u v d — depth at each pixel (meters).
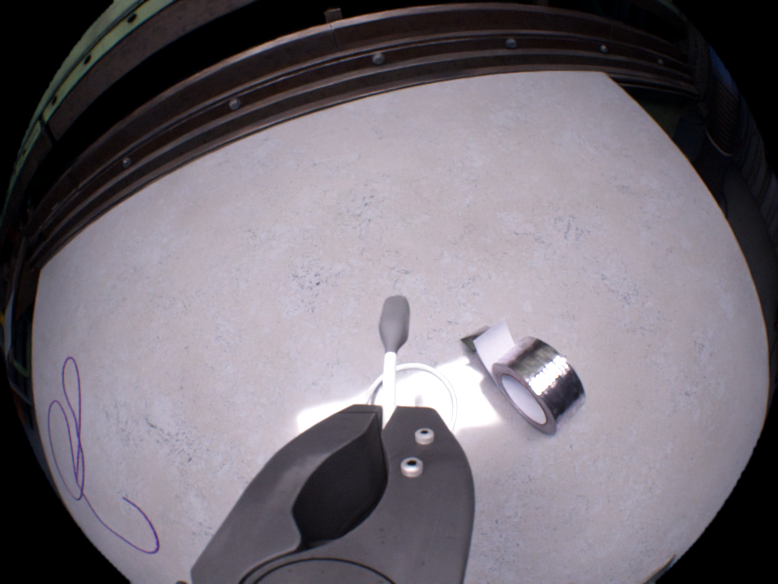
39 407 0.370
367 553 0.062
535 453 0.311
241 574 0.051
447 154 0.502
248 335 0.405
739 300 0.331
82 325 0.448
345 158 0.521
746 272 0.346
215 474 0.329
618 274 0.386
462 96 0.570
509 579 0.244
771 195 0.920
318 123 0.573
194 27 0.480
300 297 0.421
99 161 0.630
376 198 0.476
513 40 0.681
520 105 0.548
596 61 0.718
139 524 0.284
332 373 0.375
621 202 0.435
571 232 0.421
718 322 0.328
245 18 1.393
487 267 0.412
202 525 0.296
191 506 0.308
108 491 0.304
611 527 0.249
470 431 0.331
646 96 0.835
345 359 0.381
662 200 0.430
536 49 0.709
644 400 0.312
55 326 0.460
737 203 1.330
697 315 0.341
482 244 0.426
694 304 0.349
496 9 0.612
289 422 0.354
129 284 0.469
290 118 0.707
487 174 0.477
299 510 0.080
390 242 0.441
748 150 1.149
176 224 0.510
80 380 0.397
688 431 0.276
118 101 1.433
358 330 0.394
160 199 0.550
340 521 0.105
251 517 0.071
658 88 0.758
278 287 0.431
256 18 1.422
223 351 0.399
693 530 0.173
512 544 0.267
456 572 0.054
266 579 0.051
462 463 0.092
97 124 1.465
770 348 0.841
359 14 0.718
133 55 0.448
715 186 0.844
